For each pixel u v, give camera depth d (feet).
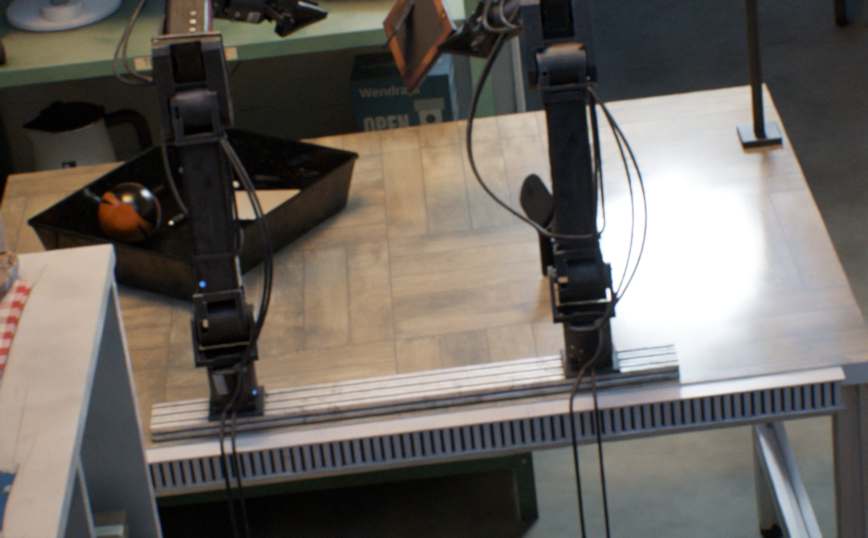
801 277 11.323
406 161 12.883
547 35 10.458
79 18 13.837
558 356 10.790
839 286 11.211
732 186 12.217
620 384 10.648
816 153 18.595
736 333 10.938
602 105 10.309
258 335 10.458
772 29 20.765
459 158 12.845
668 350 10.732
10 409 7.173
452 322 11.307
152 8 13.992
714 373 10.655
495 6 11.395
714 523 14.430
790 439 15.138
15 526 6.615
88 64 13.403
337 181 12.321
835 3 20.482
